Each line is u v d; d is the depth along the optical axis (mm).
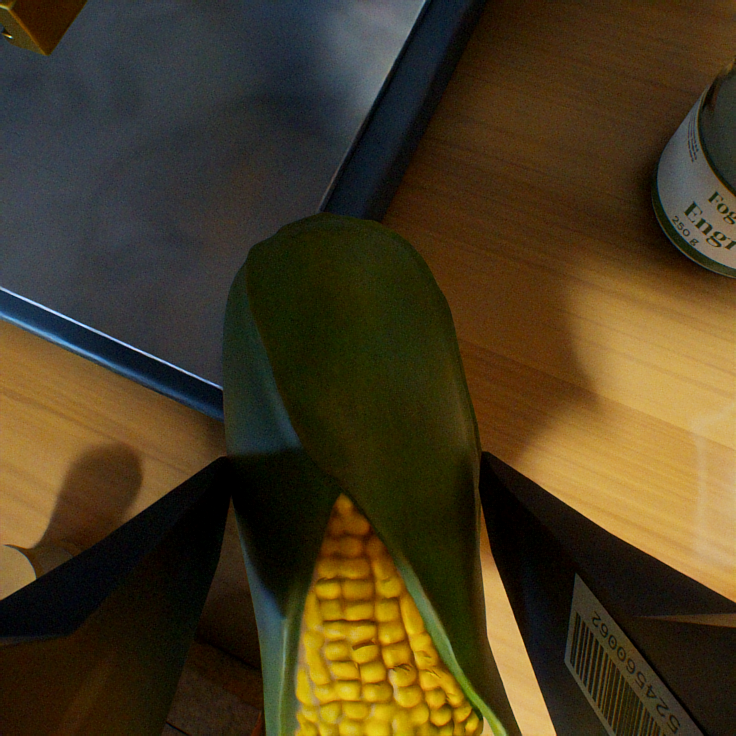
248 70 219
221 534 115
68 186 210
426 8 227
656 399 210
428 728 98
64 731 66
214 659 185
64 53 228
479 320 223
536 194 236
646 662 66
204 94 218
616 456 205
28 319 204
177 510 97
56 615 70
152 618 86
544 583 92
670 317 218
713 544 195
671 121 241
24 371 230
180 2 231
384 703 98
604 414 210
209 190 206
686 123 200
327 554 100
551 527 91
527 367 216
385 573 99
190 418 220
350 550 99
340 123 210
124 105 219
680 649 61
